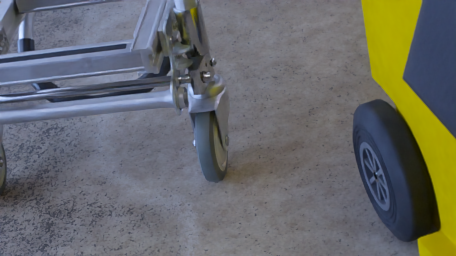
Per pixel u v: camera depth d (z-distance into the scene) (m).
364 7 1.421
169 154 1.829
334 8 2.104
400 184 1.403
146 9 1.664
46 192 1.821
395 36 1.336
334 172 1.686
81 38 2.243
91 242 1.683
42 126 1.995
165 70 1.779
